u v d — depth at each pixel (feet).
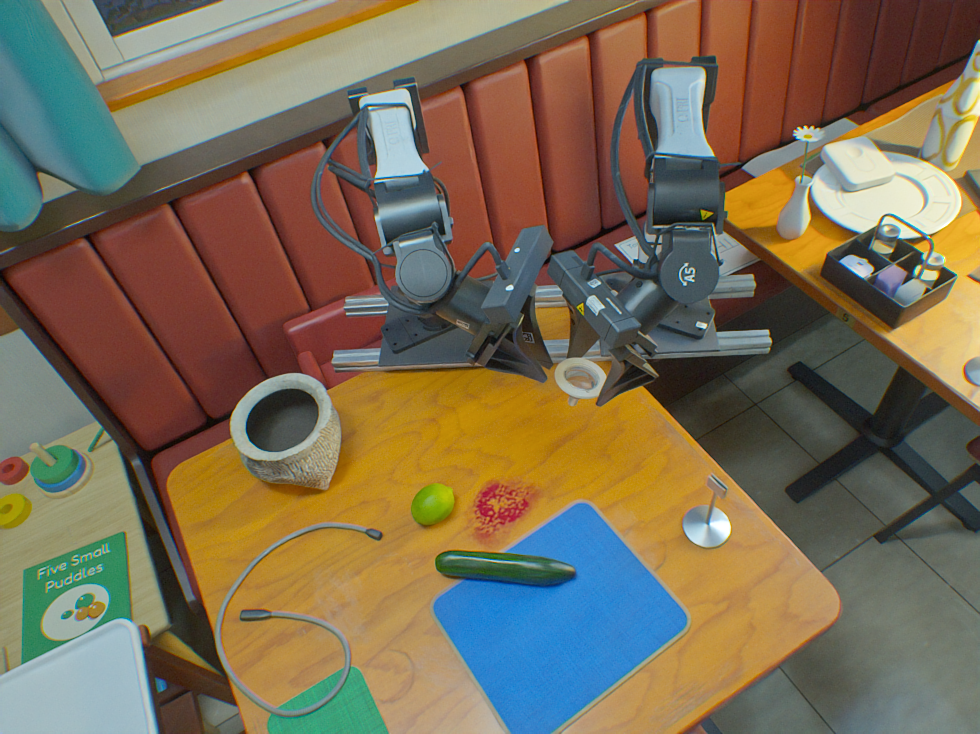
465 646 3.194
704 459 3.670
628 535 3.454
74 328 4.492
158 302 4.664
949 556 5.708
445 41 4.906
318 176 2.839
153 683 3.515
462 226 5.510
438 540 3.539
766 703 5.183
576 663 3.101
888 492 6.098
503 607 3.286
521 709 3.008
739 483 6.291
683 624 3.157
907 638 5.360
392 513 3.658
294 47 4.422
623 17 5.101
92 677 3.360
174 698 3.989
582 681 3.052
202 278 4.727
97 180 3.805
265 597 3.445
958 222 4.542
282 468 3.512
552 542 3.460
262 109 4.569
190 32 4.230
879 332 4.063
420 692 3.101
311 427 3.938
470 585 3.367
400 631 3.276
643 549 3.403
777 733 5.056
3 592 4.520
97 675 3.364
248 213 4.622
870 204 4.678
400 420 4.018
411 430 3.968
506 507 3.614
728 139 6.397
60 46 3.435
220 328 4.990
